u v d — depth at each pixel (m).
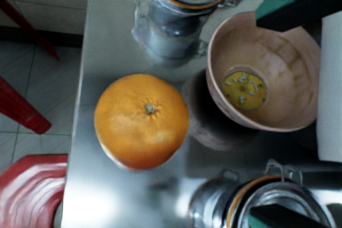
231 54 0.241
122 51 0.239
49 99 0.952
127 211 0.199
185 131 0.172
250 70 0.251
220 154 0.227
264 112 0.232
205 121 0.234
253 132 0.240
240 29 0.222
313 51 0.215
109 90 0.164
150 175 0.210
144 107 0.153
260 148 0.236
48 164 0.472
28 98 0.939
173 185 0.211
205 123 0.233
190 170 0.218
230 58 0.241
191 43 0.256
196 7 0.201
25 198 0.451
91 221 0.192
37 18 0.852
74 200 0.194
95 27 0.242
